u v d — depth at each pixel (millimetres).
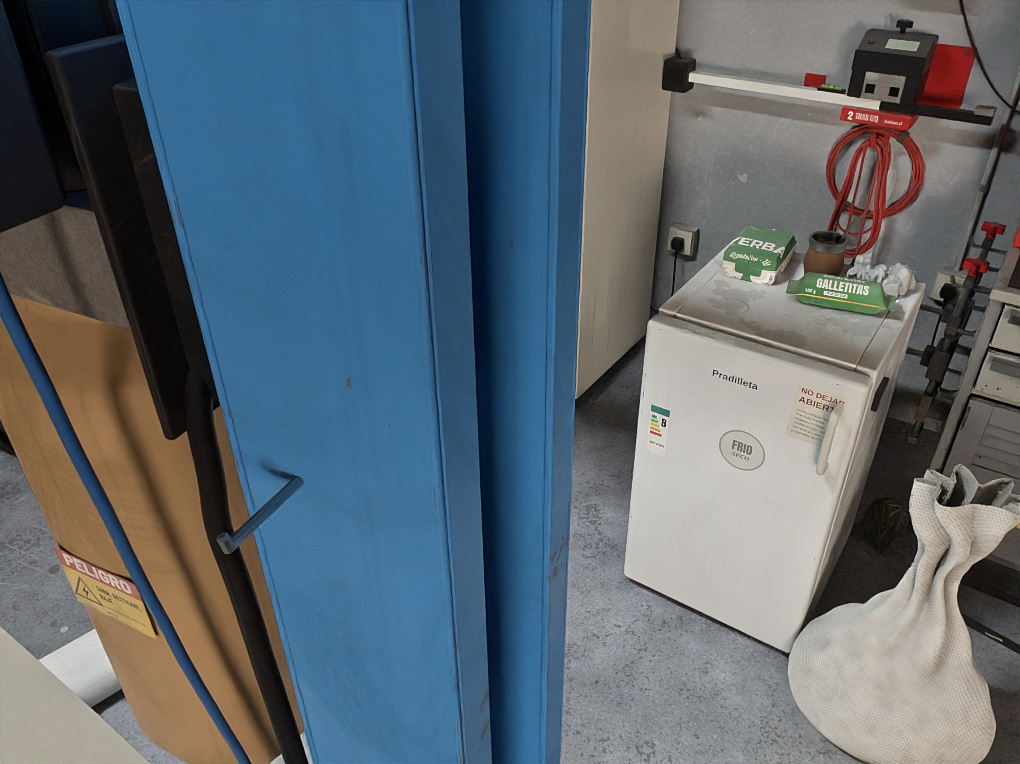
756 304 1728
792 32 2334
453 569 412
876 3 2181
